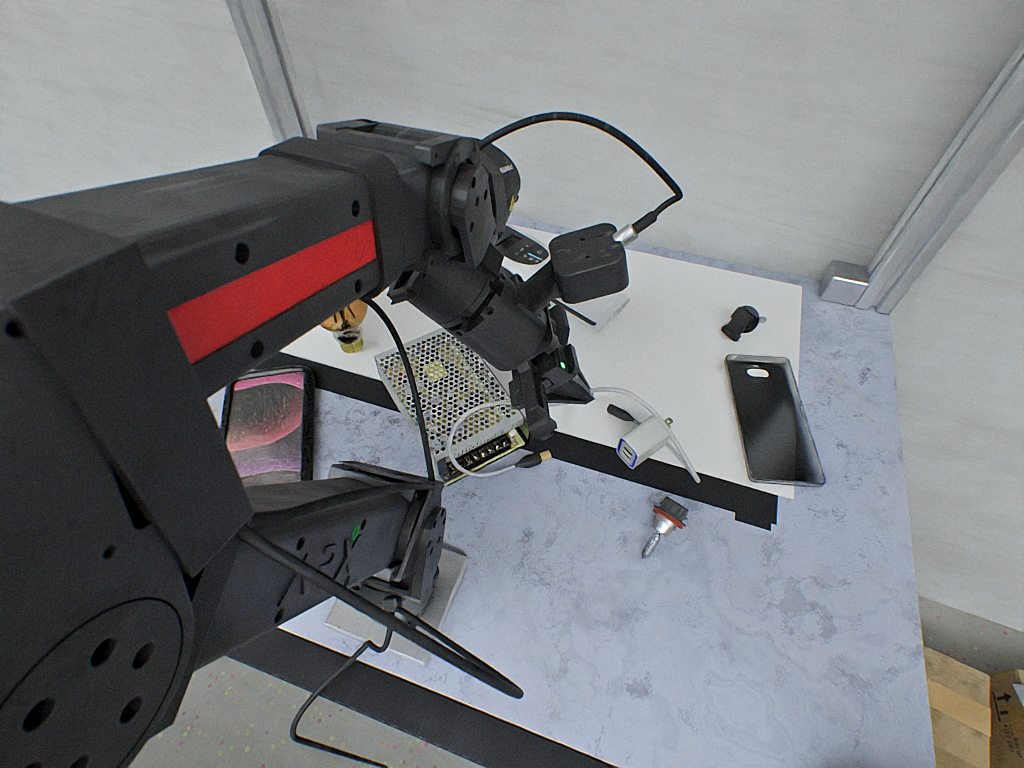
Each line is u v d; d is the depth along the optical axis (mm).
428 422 524
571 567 480
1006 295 672
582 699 419
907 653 439
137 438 109
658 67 625
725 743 402
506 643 443
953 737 953
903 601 463
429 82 742
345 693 424
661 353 628
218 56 841
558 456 548
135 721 133
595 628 449
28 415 90
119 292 97
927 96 555
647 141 692
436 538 382
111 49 912
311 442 545
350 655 437
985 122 496
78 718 116
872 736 405
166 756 1044
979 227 627
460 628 449
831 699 419
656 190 736
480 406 486
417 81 748
